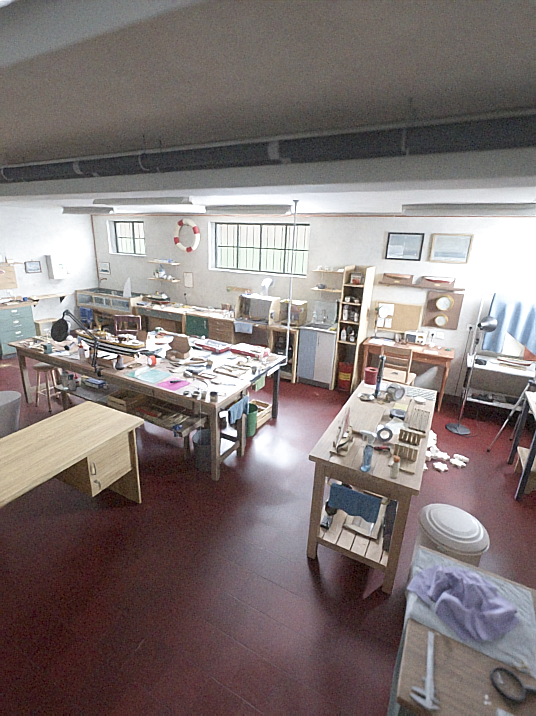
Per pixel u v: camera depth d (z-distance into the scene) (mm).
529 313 4062
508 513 2878
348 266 4689
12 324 5836
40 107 1086
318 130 1220
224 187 1441
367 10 575
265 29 637
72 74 849
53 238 6663
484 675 1074
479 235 4210
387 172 1146
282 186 1335
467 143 886
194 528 2625
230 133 1293
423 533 1992
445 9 566
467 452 3700
